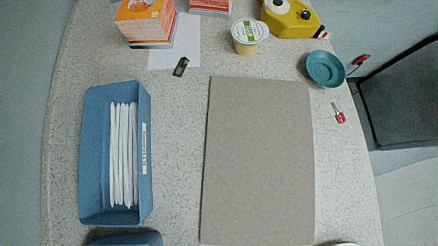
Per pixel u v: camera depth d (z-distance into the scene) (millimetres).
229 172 276
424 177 1093
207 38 352
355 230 252
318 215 262
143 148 252
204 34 354
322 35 332
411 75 800
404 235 989
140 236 235
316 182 276
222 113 301
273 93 309
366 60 943
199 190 277
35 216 169
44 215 174
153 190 277
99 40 341
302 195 264
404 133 899
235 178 273
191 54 341
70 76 251
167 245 255
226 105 304
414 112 815
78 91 270
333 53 341
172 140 298
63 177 214
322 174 279
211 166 279
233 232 252
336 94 316
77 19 265
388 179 1105
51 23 222
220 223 256
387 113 1026
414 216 1020
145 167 252
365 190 269
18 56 170
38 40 199
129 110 302
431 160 1127
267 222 255
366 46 780
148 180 260
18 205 152
